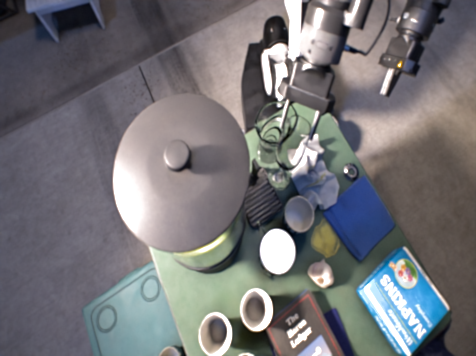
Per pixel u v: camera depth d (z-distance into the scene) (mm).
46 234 1514
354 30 1932
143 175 409
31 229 1522
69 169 1623
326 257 786
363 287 715
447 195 1595
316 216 819
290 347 691
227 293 757
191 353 714
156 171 409
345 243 792
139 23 1936
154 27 1927
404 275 713
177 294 755
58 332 1377
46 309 1407
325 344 694
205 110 446
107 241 1506
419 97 1781
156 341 1033
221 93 1777
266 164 865
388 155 1664
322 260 771
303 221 793
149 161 414
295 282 766
